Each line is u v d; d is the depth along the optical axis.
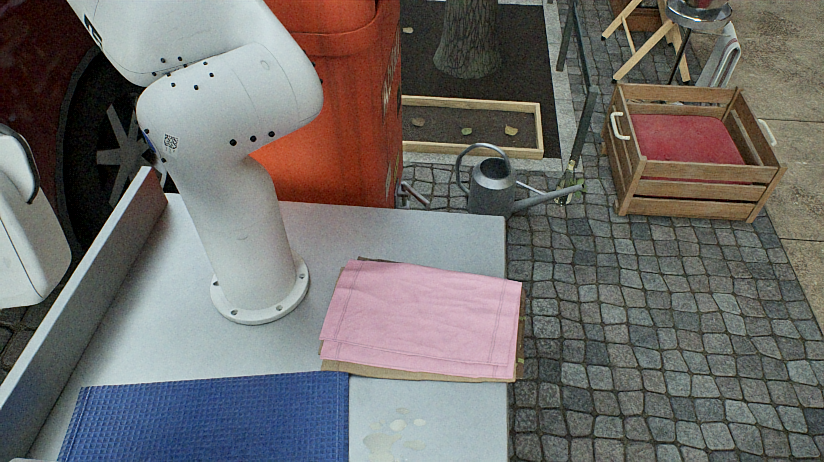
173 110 0.483
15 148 0.249
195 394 0.625
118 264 0.722
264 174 0.596
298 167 0.966
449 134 2.370
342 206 0.831
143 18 0.515
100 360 0.659
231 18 0.553
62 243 0.284
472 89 2.611
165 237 0.789
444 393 0.631
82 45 1.521
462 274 0.723
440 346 0.655
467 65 2.648
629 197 1.945
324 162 0.951
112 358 0.660
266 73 0.519
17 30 1.304
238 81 0.507
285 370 0.650
